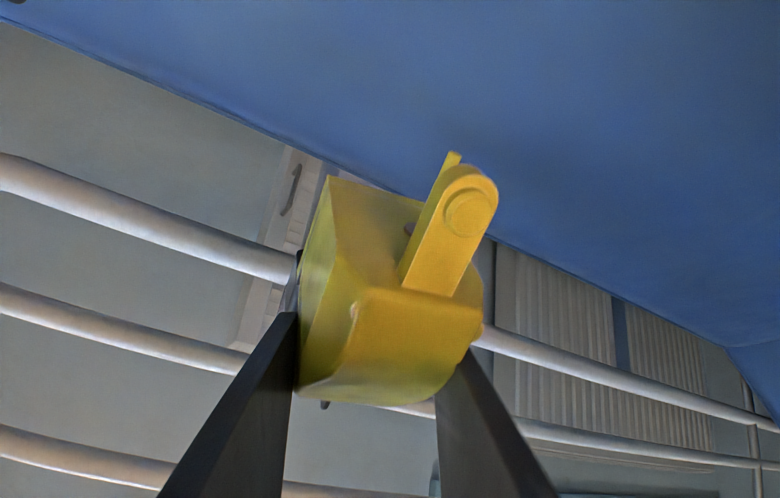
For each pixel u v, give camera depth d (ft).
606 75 0.797
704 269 1.405
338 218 0.299
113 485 1.708
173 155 2.330
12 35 2.016
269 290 2.099
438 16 0.737
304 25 0.786
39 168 0.871
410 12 0.737
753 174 0.969
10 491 1.483
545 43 0.755
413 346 0.257
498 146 1.008
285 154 2.590
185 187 2.312
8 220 1.796
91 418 1.749
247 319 1.998
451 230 0.230
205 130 2.480
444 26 0.753
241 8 0.764
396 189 1.249
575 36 0.734
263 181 2.577
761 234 1.178
